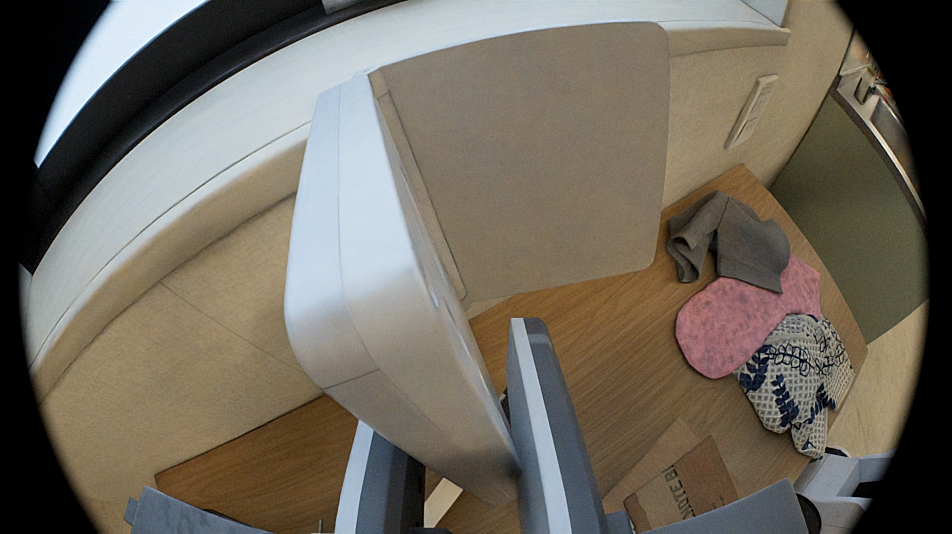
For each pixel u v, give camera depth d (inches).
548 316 15.22
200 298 6.57
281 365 10.63
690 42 6.95
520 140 3.80
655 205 4.49
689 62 8.40
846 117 19.10
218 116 5.59
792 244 16.11
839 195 24.54
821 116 22.53
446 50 3.04
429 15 6.60
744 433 12.13
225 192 4.72
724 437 12.21
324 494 12.22
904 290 17.08
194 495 11.70
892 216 17.18
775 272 14.75
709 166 16.31
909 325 36.70
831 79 17.59
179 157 5.18
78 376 5.08
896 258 17.84
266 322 8.56
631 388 13.62
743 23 7.29
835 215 26.12
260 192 5.14
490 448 2.07
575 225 4.72
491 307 15.77
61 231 5.04
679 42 6.82
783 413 11.10
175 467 12.27
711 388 13.25
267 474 12.51
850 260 25.60
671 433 12.48
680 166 14.24
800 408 10.72
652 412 13.10
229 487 12.10
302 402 13.84
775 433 11.82
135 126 6.14
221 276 6.52
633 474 11.73
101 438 7.30
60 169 4.75
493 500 3.28
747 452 11.71
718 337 13.66
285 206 6.22
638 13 6.67
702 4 7.61
